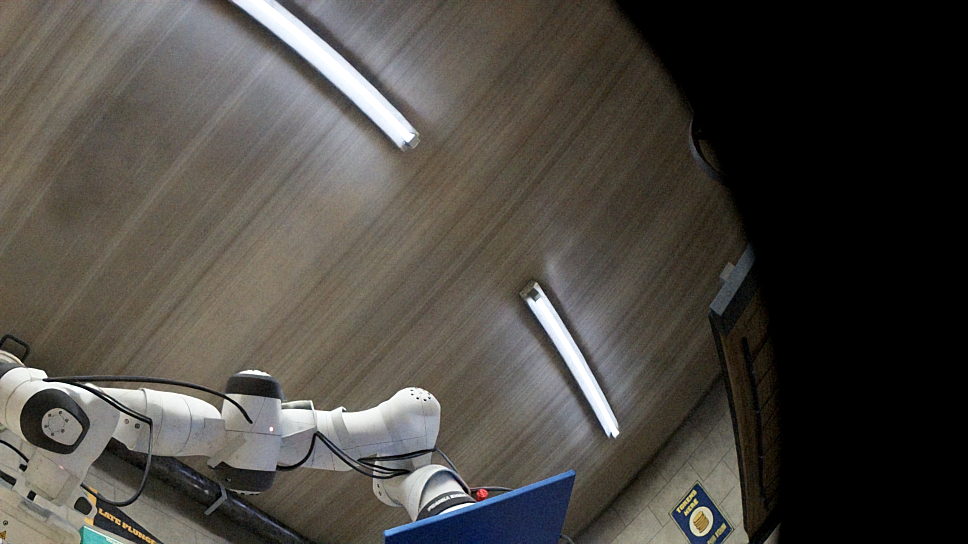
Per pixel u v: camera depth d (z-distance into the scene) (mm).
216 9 1581
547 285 2081
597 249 1946
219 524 2749
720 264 1839
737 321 568
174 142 1871
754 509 846
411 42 1573
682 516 2300
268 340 2307
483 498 915
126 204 2007
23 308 2241
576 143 1681
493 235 1981
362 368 2368
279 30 1575
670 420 2469
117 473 2531
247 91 1751
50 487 969
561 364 2307
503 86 1608
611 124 1587
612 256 1952
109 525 2253
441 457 2636
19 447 2254
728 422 2122
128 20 1618
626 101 1499
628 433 2533
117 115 1819
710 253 1820
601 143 1652
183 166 1921
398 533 780
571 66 1482
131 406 1050
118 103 1794
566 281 2059
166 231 2063
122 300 2221
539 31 1428
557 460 2647
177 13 1597
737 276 507
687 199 1687
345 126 1797
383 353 2324
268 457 1066
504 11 1416
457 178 1863
